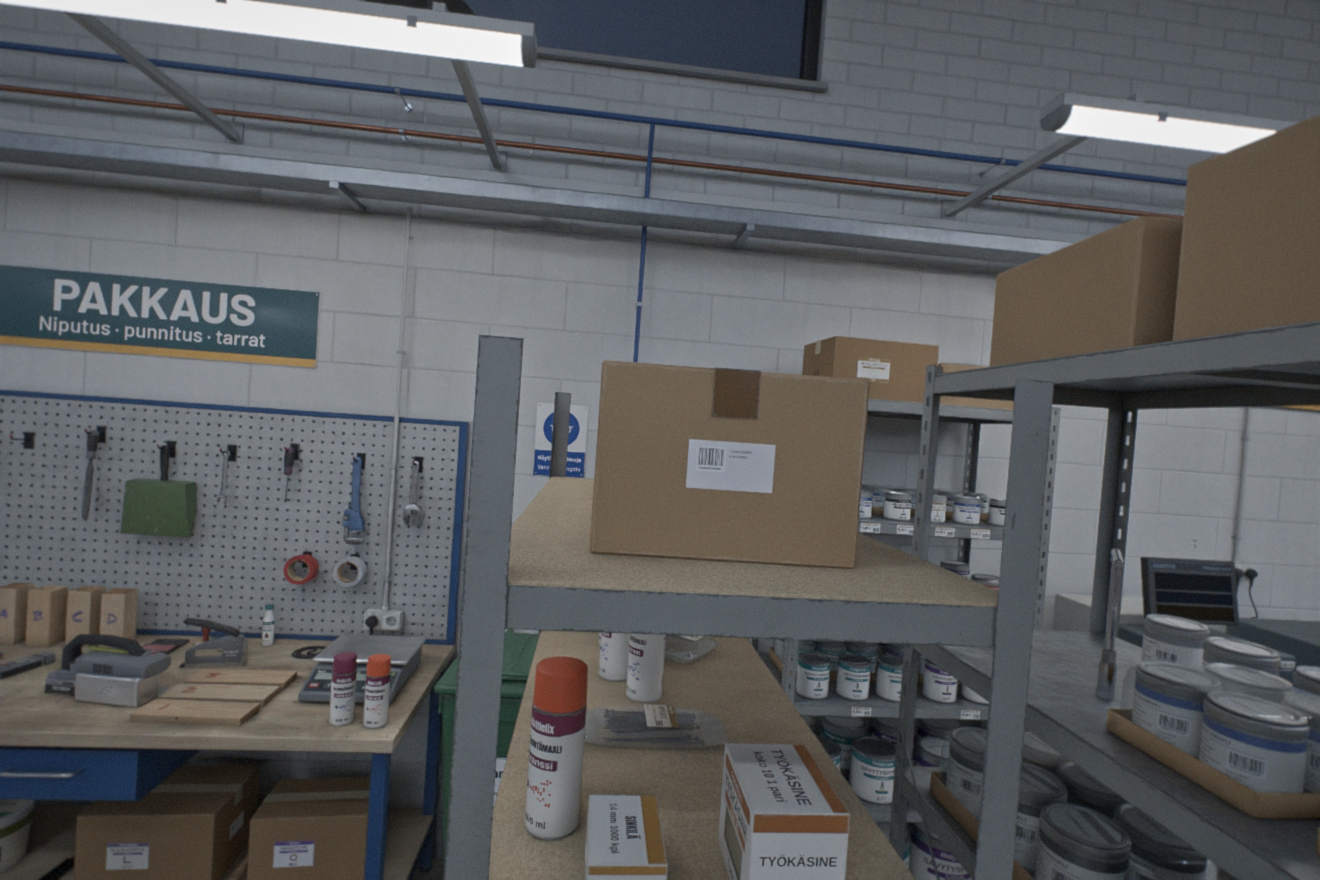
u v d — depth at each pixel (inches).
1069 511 112.22
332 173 89.17
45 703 73.90
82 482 95.55
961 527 88.06
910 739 53.09
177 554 97.13
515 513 103.09
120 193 96.08
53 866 84.13
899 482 109.09
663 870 25.14
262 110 97.62
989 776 22.52
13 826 82.95
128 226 96.32
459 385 101.65
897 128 107.18
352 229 99.39
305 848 83.14
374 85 93.81
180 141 94.83
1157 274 35.53
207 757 99.72
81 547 95.81
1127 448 53.40
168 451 95.16
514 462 20.62
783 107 105.24
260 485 97.97
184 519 94.37
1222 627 115.74
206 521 97.38
